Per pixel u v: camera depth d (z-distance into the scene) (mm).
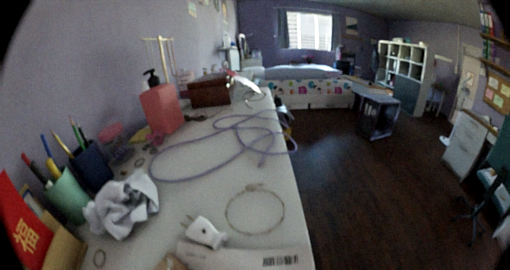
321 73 2121
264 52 3955
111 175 221
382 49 2529
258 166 242
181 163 265
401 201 793
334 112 2219
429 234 479
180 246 131
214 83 477
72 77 146
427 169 962
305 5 3102
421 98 1791
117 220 129
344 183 1062
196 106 520
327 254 640
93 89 222
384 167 1127
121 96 334
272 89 2205
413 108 1958
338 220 812
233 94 583
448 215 489
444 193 664
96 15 146
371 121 1433
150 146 326
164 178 231
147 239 134
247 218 169
